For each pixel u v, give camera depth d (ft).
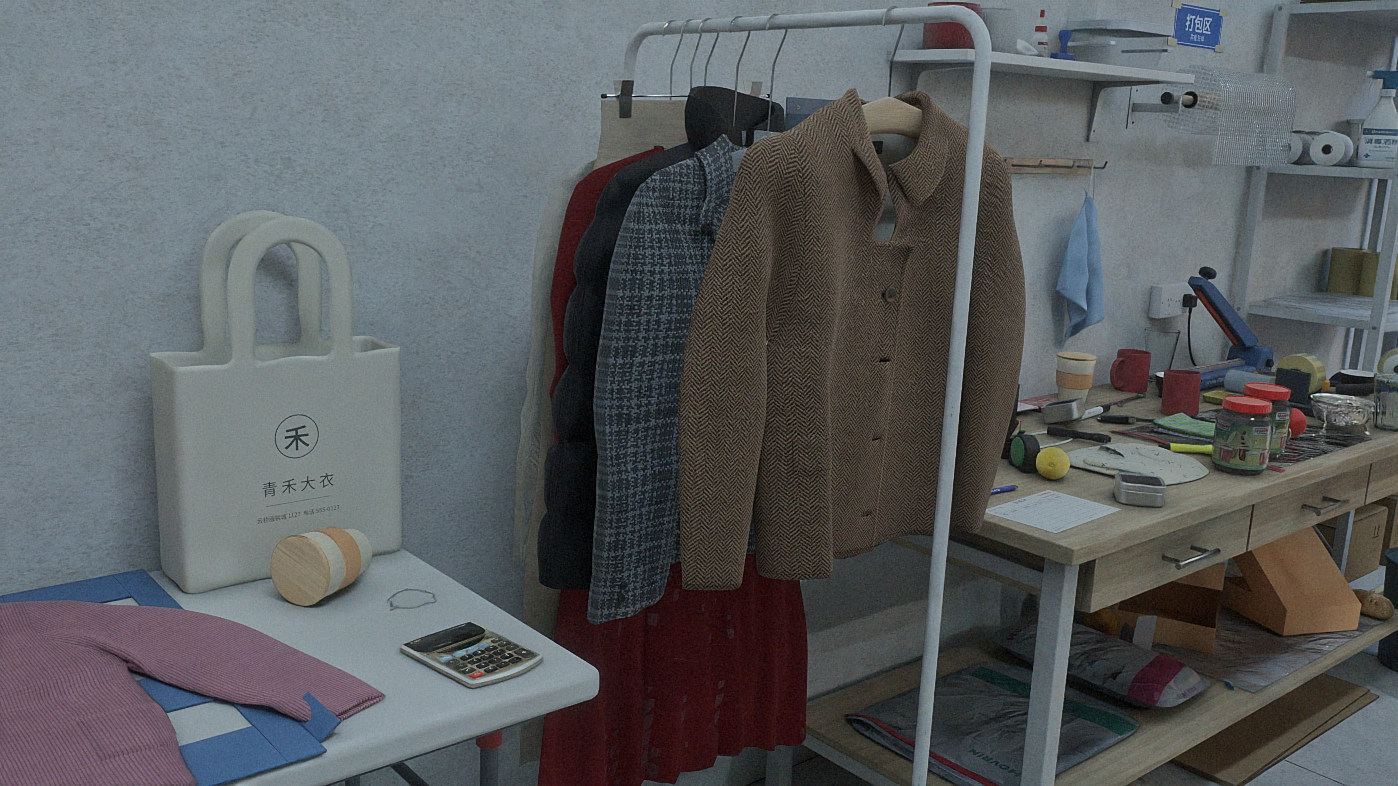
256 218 5.389
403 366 6.151
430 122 5.993
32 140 4.900
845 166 4.773
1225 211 11.236
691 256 5.334
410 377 6.188
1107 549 6.328
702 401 4.634
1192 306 10.775
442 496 6.442
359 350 5.817
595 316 5.289
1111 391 10.026
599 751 6.169
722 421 4.662
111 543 5.397
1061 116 9.327
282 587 5.113
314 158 5.654
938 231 5.284
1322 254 12.723
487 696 4.371
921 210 5.247
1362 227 13.234
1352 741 9.453
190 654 4.515
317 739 4.004
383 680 4.461
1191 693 8.402
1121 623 9.597
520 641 4.842
